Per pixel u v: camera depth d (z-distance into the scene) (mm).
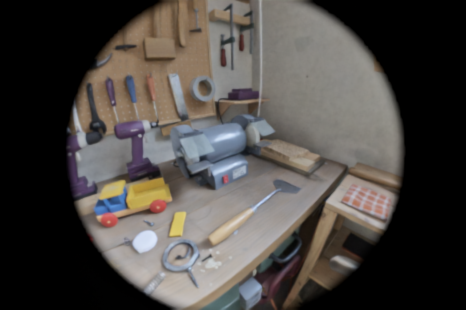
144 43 467
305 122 724
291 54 671
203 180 528
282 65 727
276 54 732
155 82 580
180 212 394
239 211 401
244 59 840
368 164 545
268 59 779
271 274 719
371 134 511
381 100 449
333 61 541
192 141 407
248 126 556
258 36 778
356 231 639
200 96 667
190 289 225
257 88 903
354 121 549
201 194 476
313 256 463
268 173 574
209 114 773
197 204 433
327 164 614
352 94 526
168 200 418
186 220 377
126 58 487
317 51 575
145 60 522
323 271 498
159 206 394
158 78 582
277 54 728
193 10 569
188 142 401
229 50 765
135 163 532
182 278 243
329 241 637
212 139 455
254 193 468
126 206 366
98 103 475
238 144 513
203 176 549
